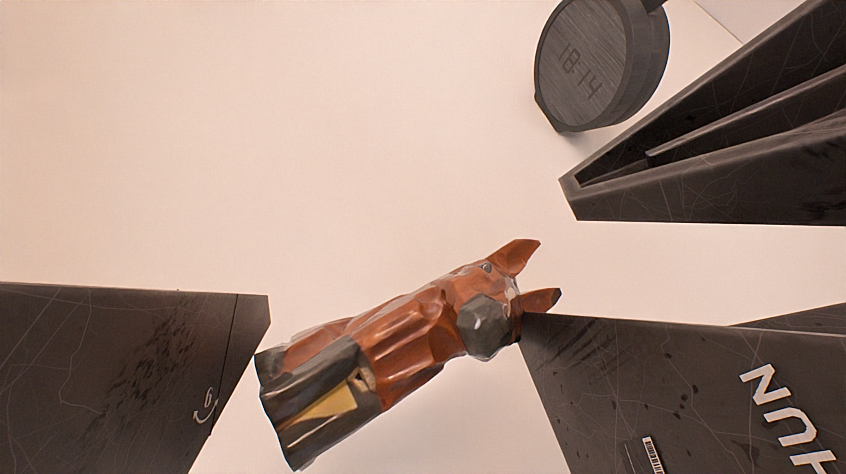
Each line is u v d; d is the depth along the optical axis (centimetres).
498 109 35.0
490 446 20.5
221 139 27.5
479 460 20.1
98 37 30.3
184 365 5.8
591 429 6.6
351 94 32.4
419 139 31.2
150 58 30.2
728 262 30.6
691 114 5.9
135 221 23.2
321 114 30.6
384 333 9.0
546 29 32.4
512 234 28.0
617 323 6.2
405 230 26.5
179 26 32.7
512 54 39.9
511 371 22.8
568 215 30.0
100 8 32.1
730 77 5.5
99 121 26.4
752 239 32.4
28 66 27.6
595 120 29.8
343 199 26.8
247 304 8.3
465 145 31.8
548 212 29.7
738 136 5.2
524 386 22.5
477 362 22.7
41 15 30.4
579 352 7.3
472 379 22.1
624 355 5.9
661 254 29.7
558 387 8.0
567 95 32.2
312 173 27.5
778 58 5.3
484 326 7.9
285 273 23.3
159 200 24.2
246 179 26.2
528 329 10.0
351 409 8.2
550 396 8.4
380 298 23.6
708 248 31.0
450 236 26.9
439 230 27.0
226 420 18.9
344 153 29.0
